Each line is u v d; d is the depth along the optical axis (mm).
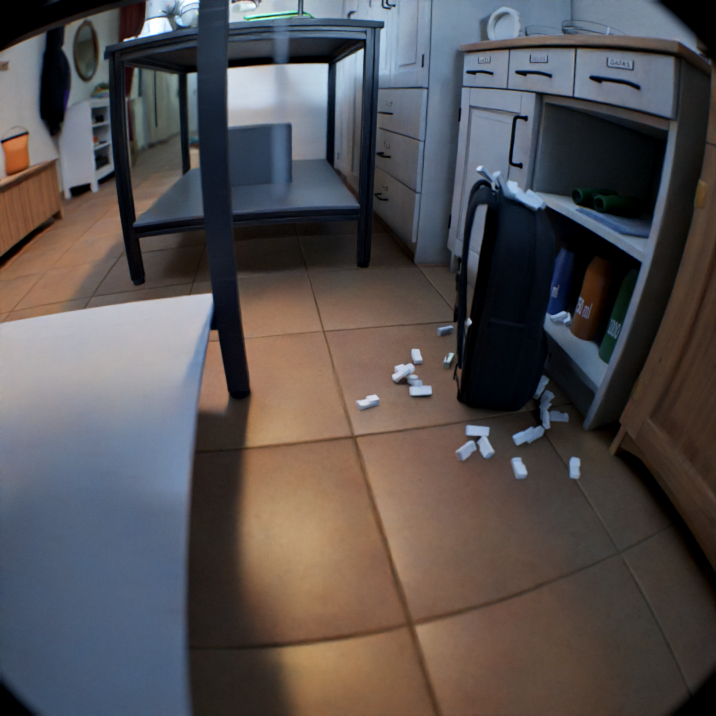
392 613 544
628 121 624
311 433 848
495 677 447
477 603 553
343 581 588
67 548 348
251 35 982
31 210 1924
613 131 862
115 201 2604
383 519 686
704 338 515
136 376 595
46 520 371
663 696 350
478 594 565
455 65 1140
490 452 788
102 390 564
